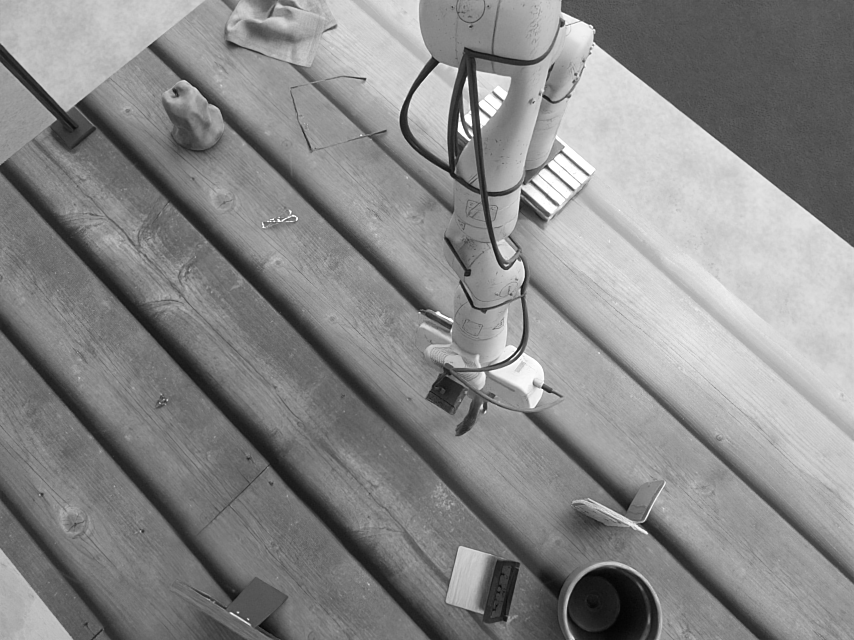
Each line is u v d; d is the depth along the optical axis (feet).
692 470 3.764
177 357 3.943
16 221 4.156
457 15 1.799
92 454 3.813
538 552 3.667
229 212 4.158
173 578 3.651
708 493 3.734
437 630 3.578
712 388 3.873
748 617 3.580
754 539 3.674
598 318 3.977
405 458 3.793
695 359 3.914
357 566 3.658
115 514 3.734
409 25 4.466
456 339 3.075
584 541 3.679
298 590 3.631
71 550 3.690
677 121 6.864
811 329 6.335
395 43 4.434
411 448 3.806
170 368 3.927
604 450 3.794
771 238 6.555
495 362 3.173
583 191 4.171
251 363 3.930
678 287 4.019
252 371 3.919
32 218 4.160
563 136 6.835
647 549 3.666
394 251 4.088
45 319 4.005
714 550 3.662
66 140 4.242
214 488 3.763
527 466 3.777
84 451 3.817
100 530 3.714
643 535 3.684
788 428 3.815
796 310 6.380
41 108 5.917
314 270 4.063
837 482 3.742
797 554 3.653
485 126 2.204
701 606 3.595
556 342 3.945
